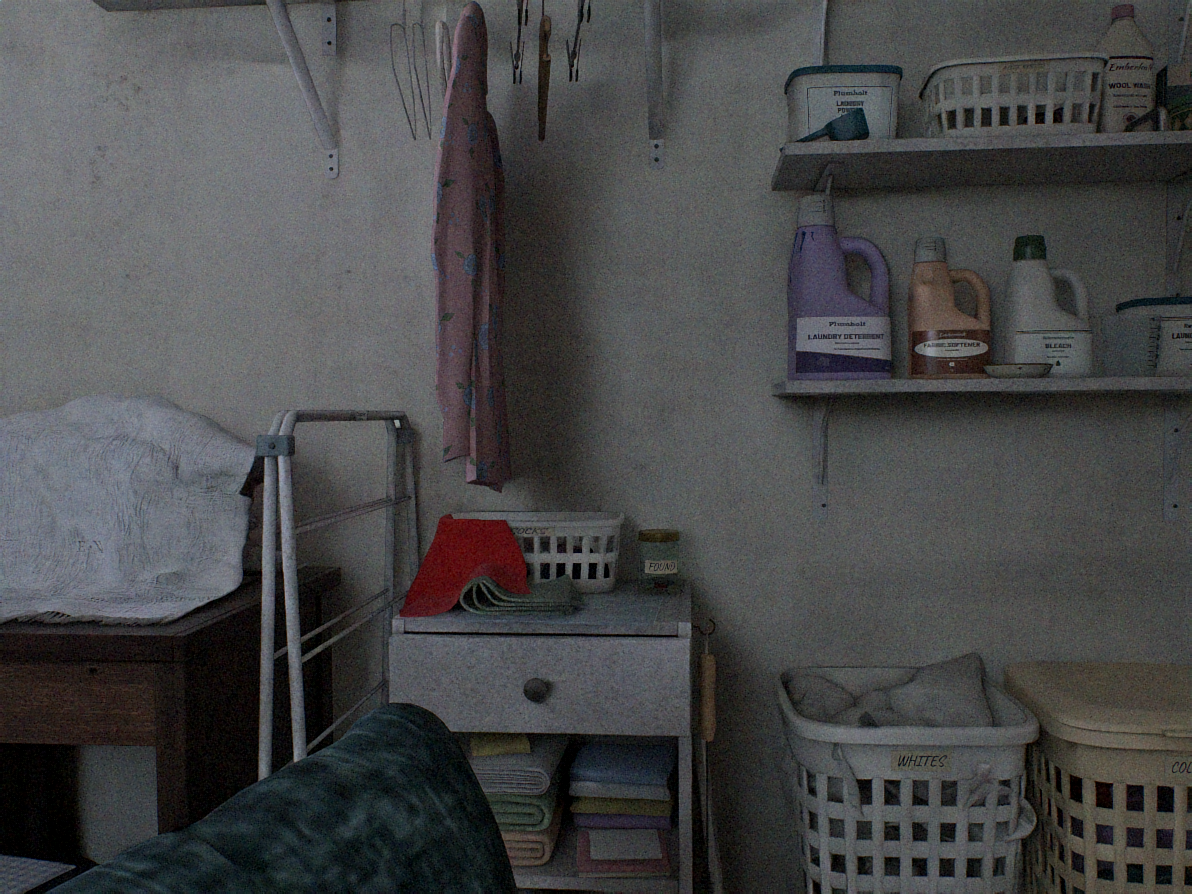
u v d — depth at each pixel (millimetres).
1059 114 1538
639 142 1758
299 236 1817
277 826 559
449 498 1809
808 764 1436
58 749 1891
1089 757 1389
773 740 1772
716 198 1749
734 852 1784
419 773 665
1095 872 1398
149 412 1521
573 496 1789
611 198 1765
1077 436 1709
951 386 1486
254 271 1826
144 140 1836
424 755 687
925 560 1738
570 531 1608
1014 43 1697
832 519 1750
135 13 1830
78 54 1842
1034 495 1718
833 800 1456
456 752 726
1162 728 1350
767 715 1771
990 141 1470
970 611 1734
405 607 1522
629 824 1596
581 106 1764
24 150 1857
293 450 1243
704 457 1766
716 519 1768
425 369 1805
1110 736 1362
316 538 1833
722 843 1786
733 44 1738
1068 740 1392
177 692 1214
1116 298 1696
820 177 1631
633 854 1461
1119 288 1695
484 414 1318
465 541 1610
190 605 1338
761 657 1769
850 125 1503
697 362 1761
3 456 1498
